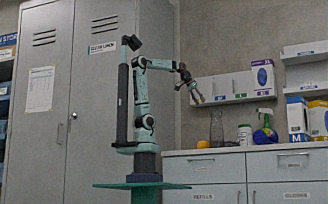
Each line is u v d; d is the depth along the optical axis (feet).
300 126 6.560
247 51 8.792
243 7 9.063
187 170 7.142
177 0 9.838
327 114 6.910
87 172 7.852
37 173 8.359
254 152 6.719
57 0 9.220
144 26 8.315
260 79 8.242
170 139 8.831
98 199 7.616
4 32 12.172
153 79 8.417
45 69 8.902
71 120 8.294
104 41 8.388
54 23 9.098
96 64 8.343
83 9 8.827
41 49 9.088
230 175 6.802
